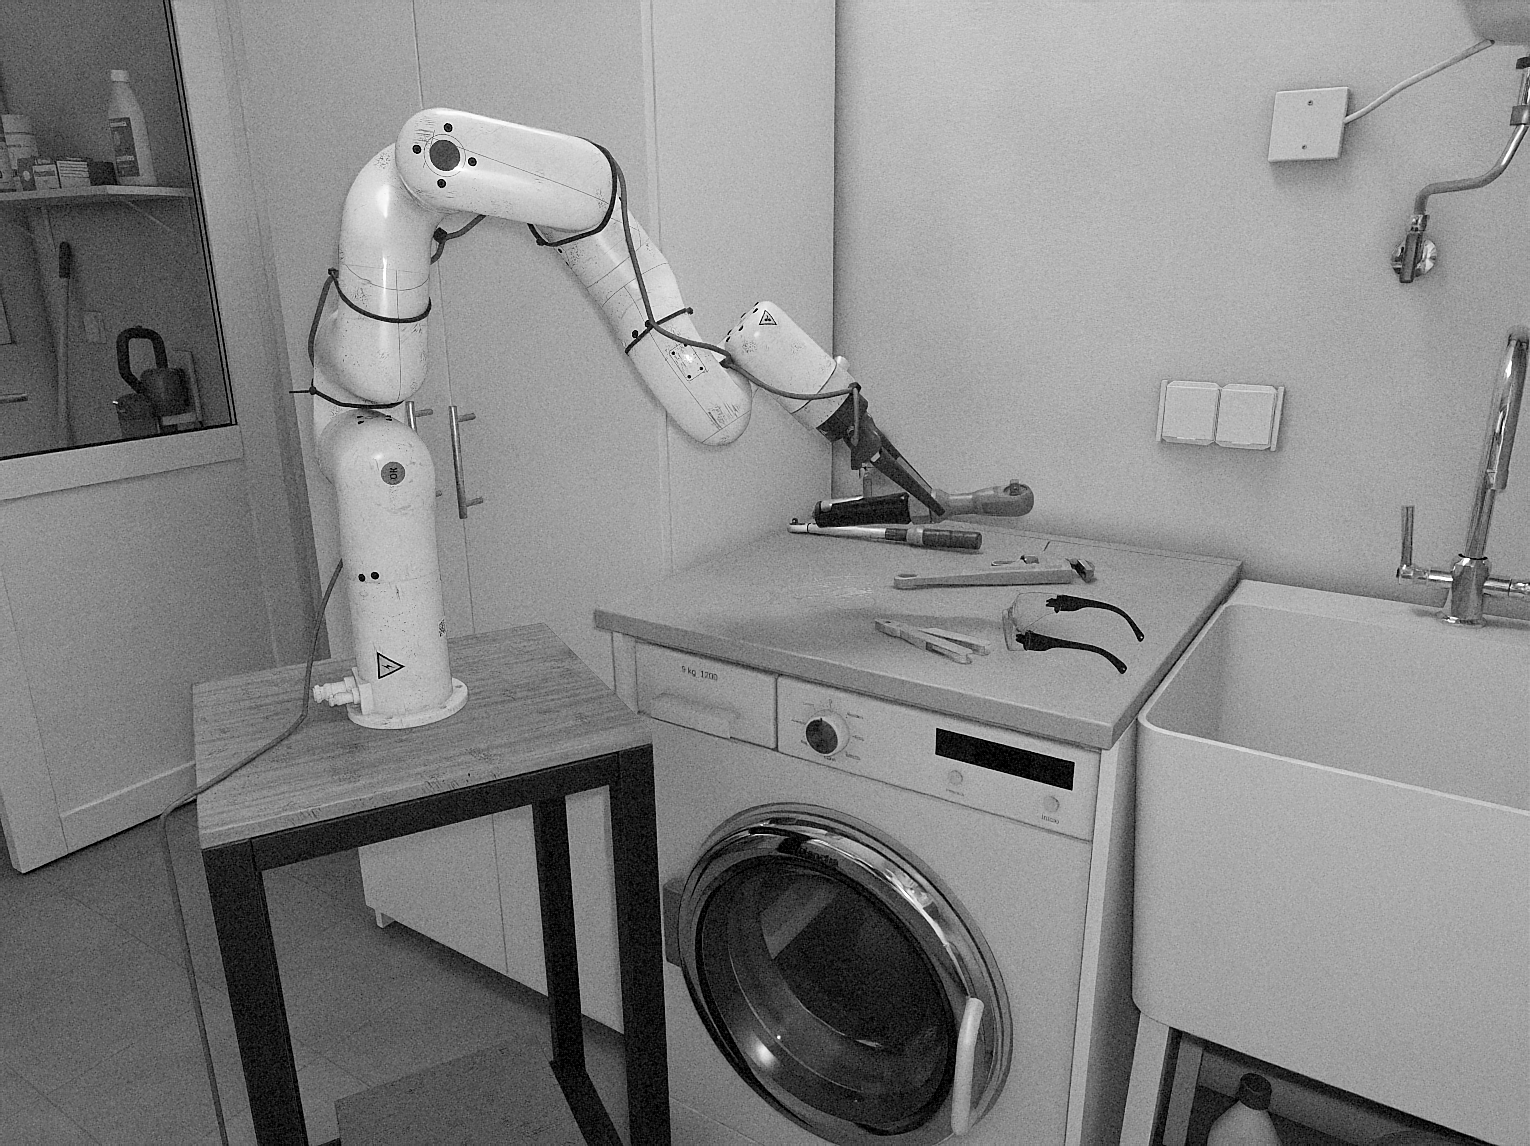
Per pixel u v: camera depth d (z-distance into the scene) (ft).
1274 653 4.470
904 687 3.608
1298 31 4.239
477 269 4.937
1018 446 5.315
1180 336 4.769
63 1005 6.350
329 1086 5.715
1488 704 4.083
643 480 4.708
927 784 3.819
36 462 7.316
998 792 3.666
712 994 4.559
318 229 5.487
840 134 5.412
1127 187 4.732
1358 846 3.107
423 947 6.841
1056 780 3.530
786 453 5.482
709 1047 4.860
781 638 3.971
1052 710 3.339
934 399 5.499
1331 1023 3.324
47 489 7.399
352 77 5.067
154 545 8.106
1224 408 4.698
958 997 3.811
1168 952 3.563
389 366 3.371
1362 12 4.110
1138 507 5.066
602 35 4.231
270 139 5.514
